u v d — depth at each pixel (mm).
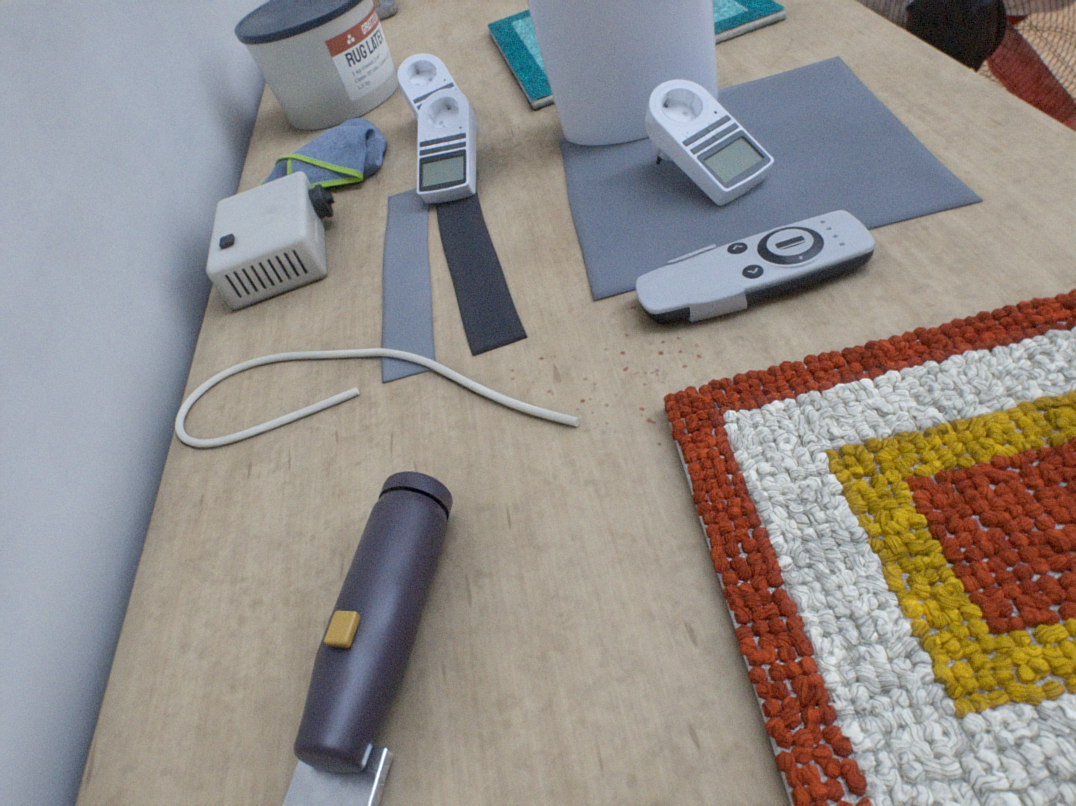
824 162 569
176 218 704
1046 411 359
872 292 463
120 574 475
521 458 445
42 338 471
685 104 591
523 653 358
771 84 674
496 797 316
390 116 863
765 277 469
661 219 574
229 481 500
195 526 479
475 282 582
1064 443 346
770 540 352
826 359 419
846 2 753
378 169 774
